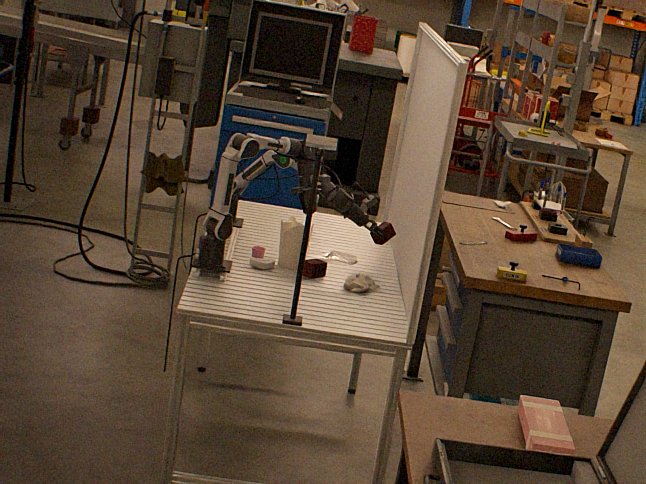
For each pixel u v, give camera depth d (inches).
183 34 234.33
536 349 168.82
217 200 151.99
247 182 174.66
